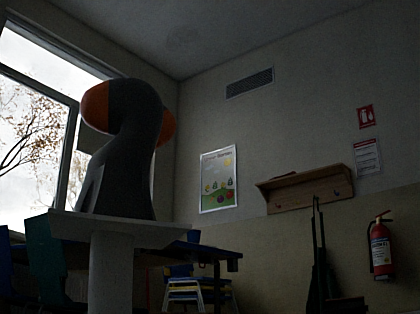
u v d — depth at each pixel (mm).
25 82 3199
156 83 4578
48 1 3530
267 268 3349
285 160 3642
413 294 2572
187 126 4557
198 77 4747
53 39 3566
